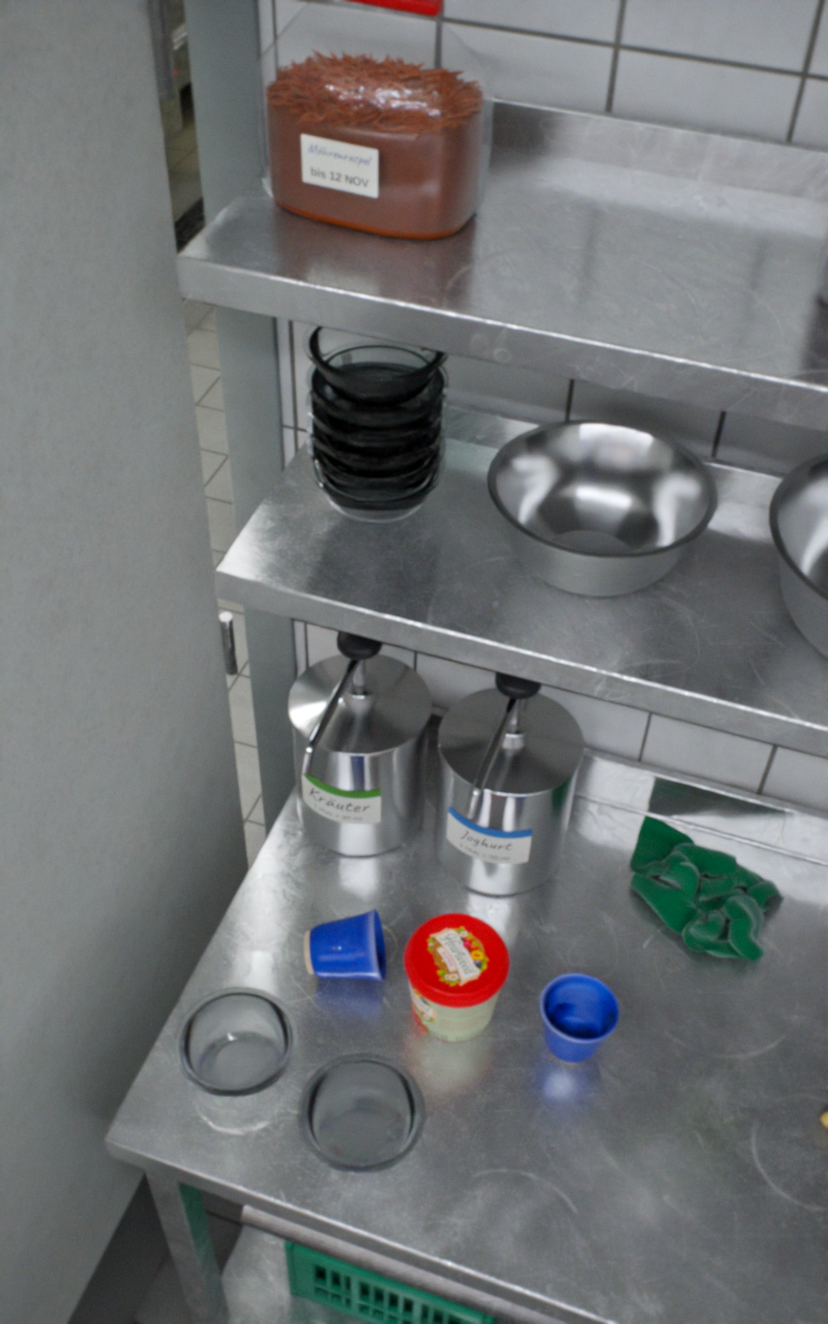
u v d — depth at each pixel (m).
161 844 1.629
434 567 1.215
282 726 1.824
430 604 1.178
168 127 4.716
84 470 1.194
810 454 1.253
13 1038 1.368
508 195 1.057
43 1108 1.492
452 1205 1.312
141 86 1.114
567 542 1.243
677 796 1.632
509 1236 1.292
